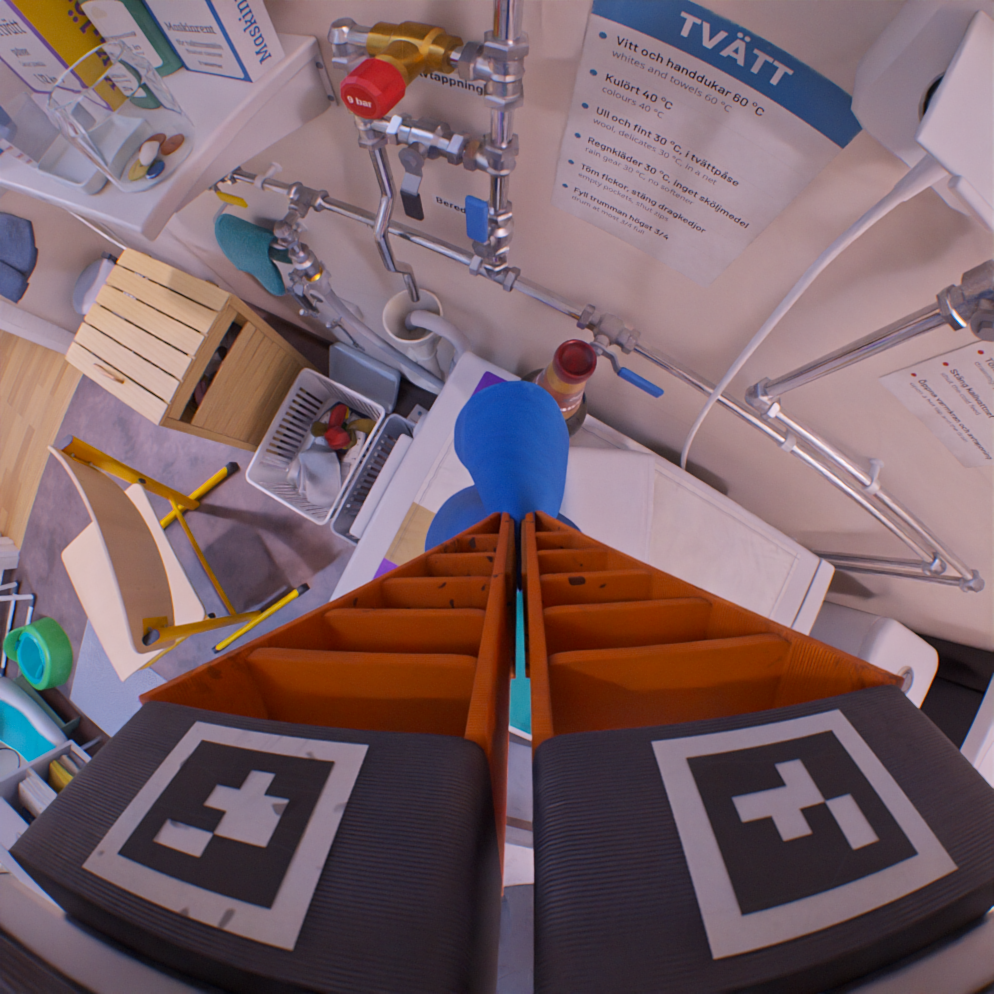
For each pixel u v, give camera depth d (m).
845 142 0.145
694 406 0.550
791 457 0.516
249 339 0.958
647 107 0.196
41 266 0.949
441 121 0.261
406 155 0.264
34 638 1.197
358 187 0.421
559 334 0.563
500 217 0.324
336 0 0.178
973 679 0.618
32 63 0.155
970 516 0.343
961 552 0.415
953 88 0.059
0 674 1.278
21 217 0.776
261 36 0.182
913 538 0.430
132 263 0.792
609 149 0.243
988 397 0.212
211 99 0.208
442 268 0.537
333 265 0.690
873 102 0.099
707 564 0.545
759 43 0.123
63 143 0.196
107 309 0.833
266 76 0.210
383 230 0.389
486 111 0.253
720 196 0.233
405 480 0.539
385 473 0.546
